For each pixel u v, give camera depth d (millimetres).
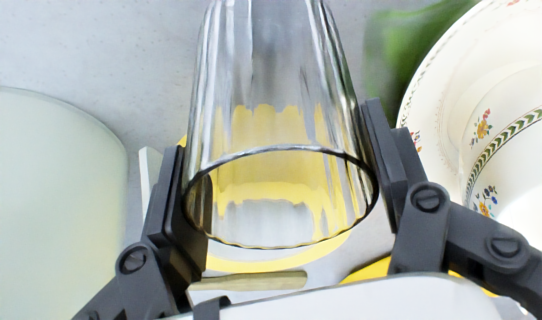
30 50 209
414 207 119
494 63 235
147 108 246
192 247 147
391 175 126
